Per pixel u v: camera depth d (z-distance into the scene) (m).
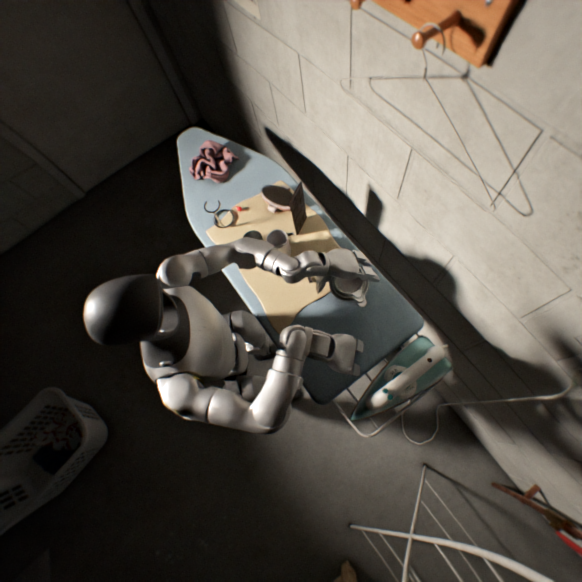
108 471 1.659
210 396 0.634
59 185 2.123
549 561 1.369
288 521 1.507
